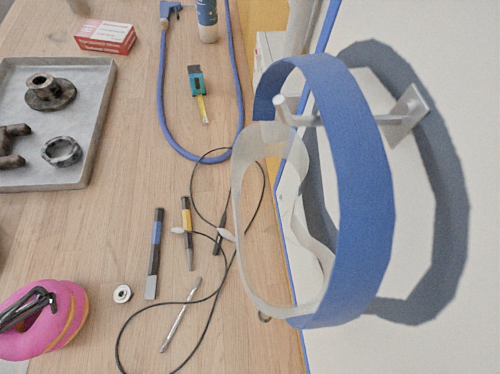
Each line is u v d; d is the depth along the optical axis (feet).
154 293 1.330
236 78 2.156
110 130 1.872
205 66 2.282
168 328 1.286
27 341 1.017
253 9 1.810
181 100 2.061
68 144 1.779
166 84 2.141
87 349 1.224
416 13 0.318
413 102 0.325
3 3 7.626
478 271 0.266
